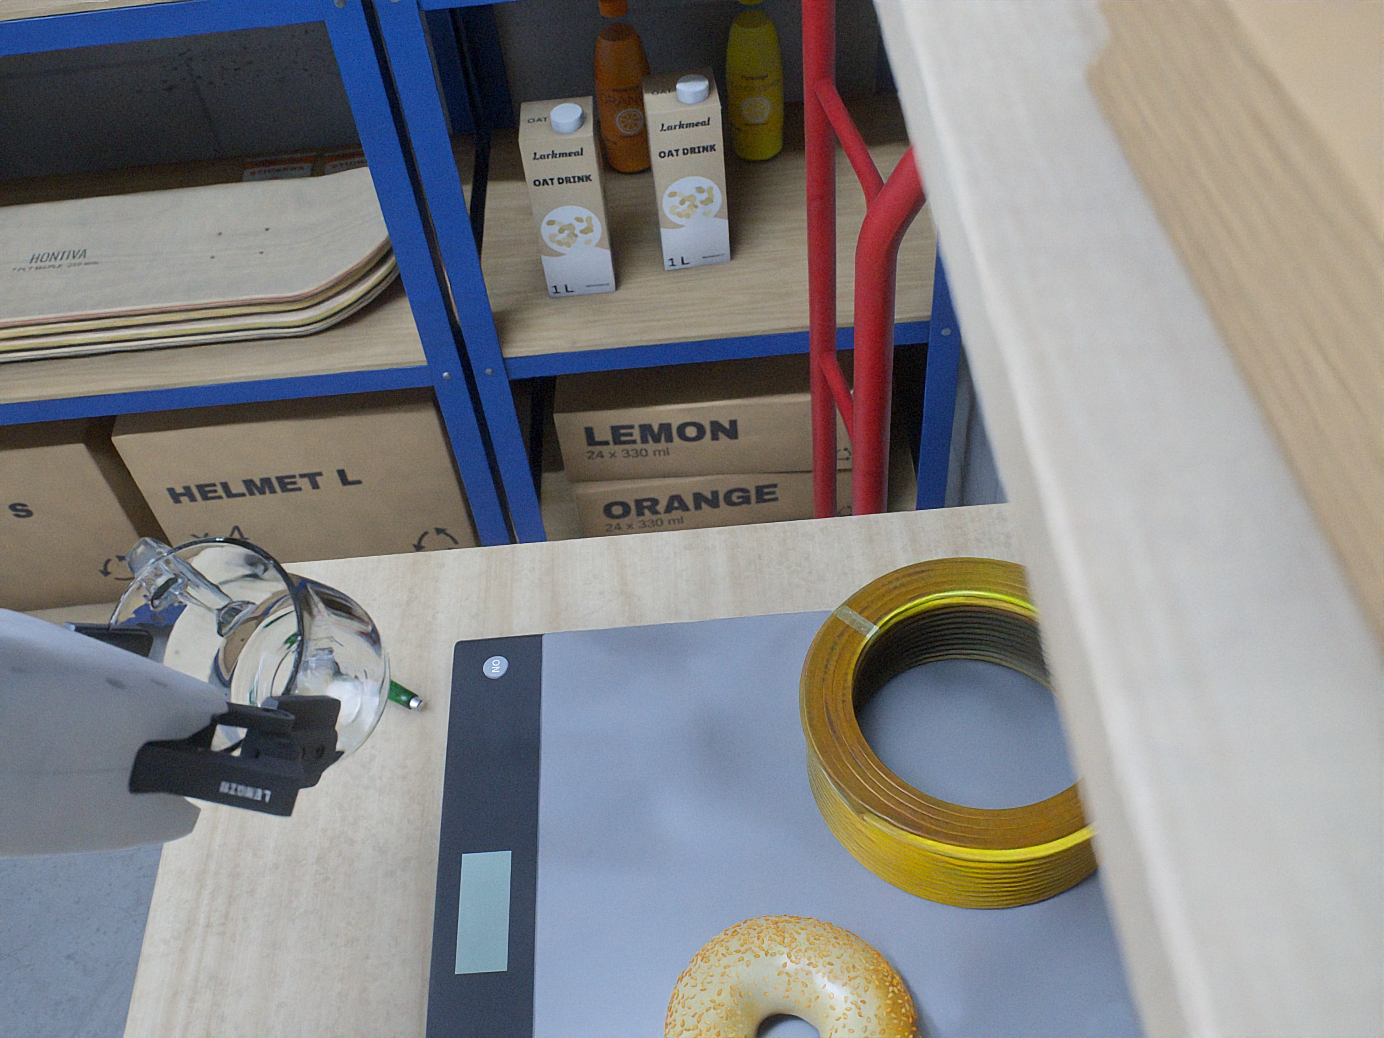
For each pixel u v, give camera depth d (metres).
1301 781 0.129
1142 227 0.183
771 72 1.518
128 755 0.366
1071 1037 0.578
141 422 1.570
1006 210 0.187
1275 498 0.151
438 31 1.595
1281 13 0.150
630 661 0.720
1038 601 0.162
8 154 1.702
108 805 0.363
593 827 0.660
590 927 0.627
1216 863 0.124
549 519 1.849
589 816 0.664
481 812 0.675
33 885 1.688
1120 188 0.188
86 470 1.620
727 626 0.730
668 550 0.796
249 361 1.458
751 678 0.708
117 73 1.624
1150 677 0.138
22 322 1.425
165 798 0.384
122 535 1.714
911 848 0.591
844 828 0.626
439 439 1.600
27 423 1.615
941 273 1.372
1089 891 0.619
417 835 0.690
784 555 0.787
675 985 0.607
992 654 0.695
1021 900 0.611
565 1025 0.599
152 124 1.680
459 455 1.546
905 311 1.426
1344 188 0.133
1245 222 0.156
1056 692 0.683
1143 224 0.183
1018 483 0.168
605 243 1.431
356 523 1.701
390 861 0.682
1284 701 0.135
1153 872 0.125
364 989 0.640
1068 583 0.148
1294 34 0.147
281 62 1.624
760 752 0.679
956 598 0.667
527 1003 0.612
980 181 0.192
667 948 0.618
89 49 1.598
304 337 1.475
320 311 1.440
